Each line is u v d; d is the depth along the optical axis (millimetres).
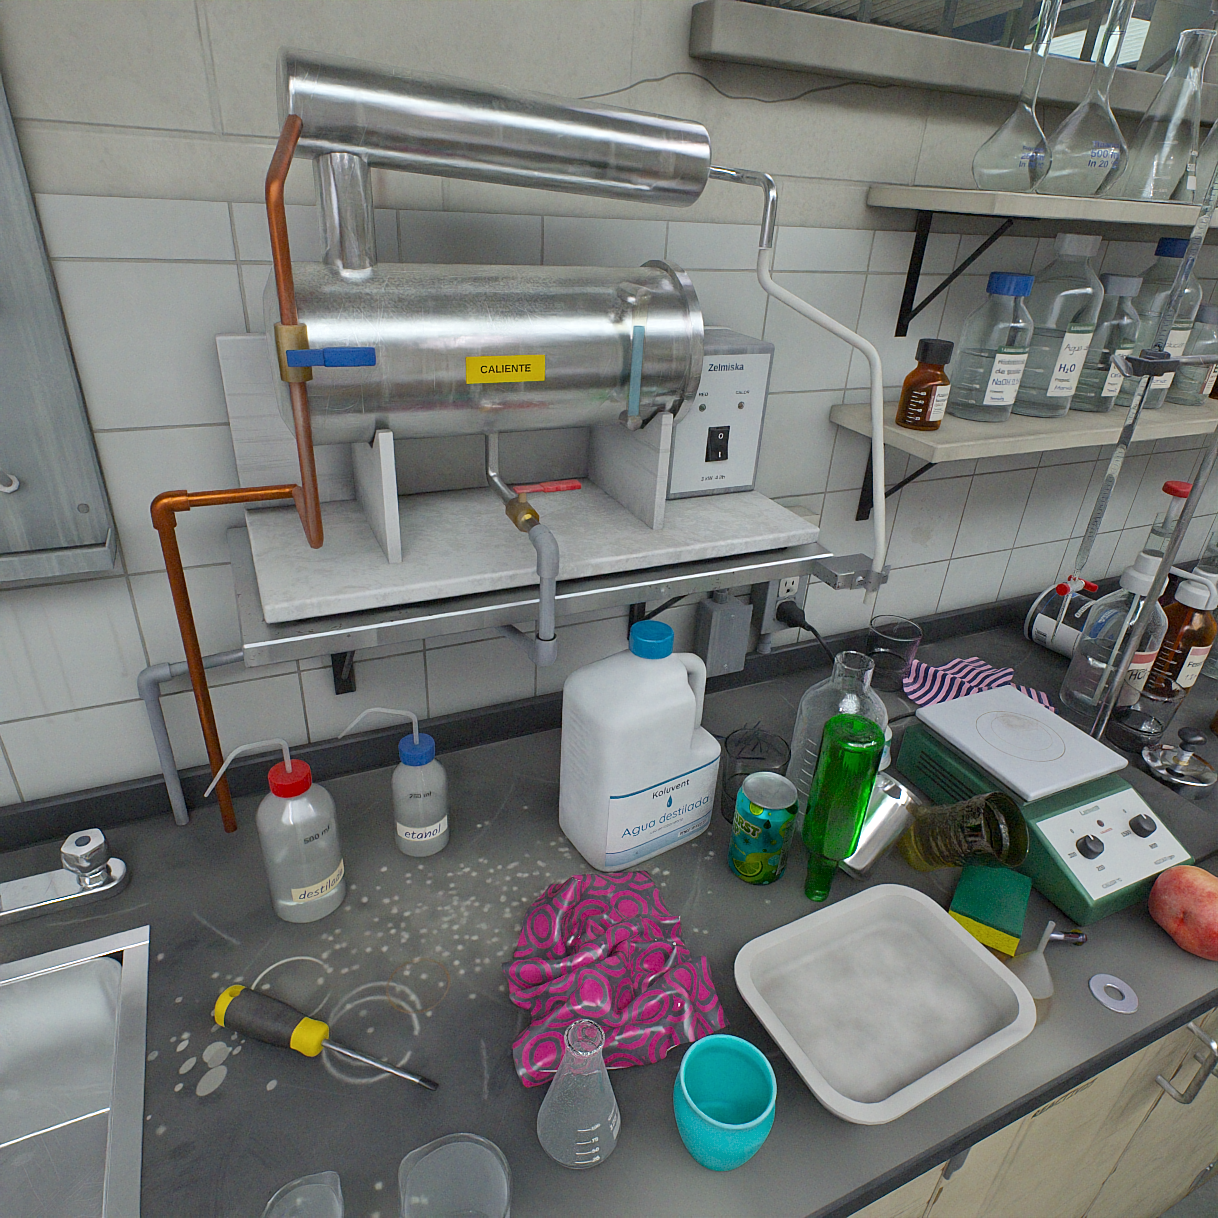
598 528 838
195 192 723
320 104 589
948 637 1454
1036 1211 991
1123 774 1103
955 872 946
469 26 754
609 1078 705
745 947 787
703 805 945
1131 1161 1093
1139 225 1231
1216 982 830
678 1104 629
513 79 789
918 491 1278
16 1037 780
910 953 836
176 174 711
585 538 812
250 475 812
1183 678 1290
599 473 943
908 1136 676
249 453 802
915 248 1070
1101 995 805
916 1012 775
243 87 704
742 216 953
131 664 879
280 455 815
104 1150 829
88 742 897
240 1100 671
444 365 672
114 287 724
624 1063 710
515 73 787
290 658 675
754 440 932
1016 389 1078
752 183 760
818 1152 661
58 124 664
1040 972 829
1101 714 1079
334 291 637
